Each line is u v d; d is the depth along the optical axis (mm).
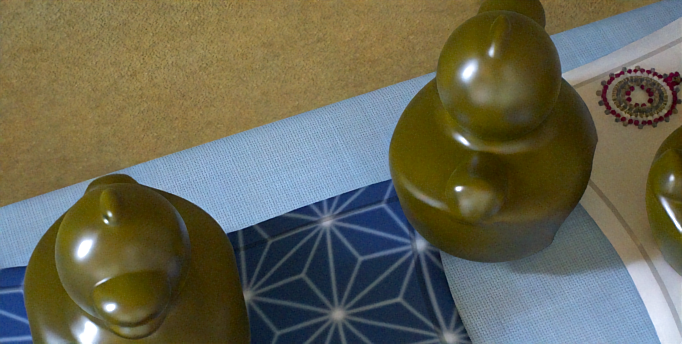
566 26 756
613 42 644
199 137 719
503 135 544
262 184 606
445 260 582
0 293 578
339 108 629
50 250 539
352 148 616
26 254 590
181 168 613
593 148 566
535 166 552
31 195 707
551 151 557
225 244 542
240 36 680
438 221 549
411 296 572
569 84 588
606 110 618
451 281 576
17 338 567
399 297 572
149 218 493
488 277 577
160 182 609
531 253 563
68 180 709
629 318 564
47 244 542
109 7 640
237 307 530
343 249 585
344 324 565
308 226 591
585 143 563
